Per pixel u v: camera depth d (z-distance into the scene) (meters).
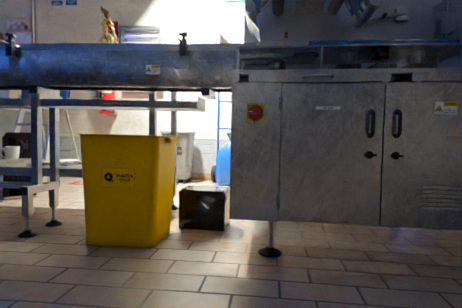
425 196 1.272
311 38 1.776
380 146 1.282
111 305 0.987
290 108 1.312
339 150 1.299
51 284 1.117
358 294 1.087
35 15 3.839
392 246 1.576
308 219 1.324
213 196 1.742
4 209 2.172
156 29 3.562
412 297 1.075
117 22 3.736
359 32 1.748
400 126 1.237
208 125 3.679
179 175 3.396
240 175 1.346
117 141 1.449
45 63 1.636
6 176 2.468
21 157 2.513
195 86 1.561
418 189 1.274
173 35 3.677
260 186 1.339
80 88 1.812
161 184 1.514
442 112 1.252
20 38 3.858
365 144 1.287
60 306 0.977
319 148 1.307
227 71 1.541
